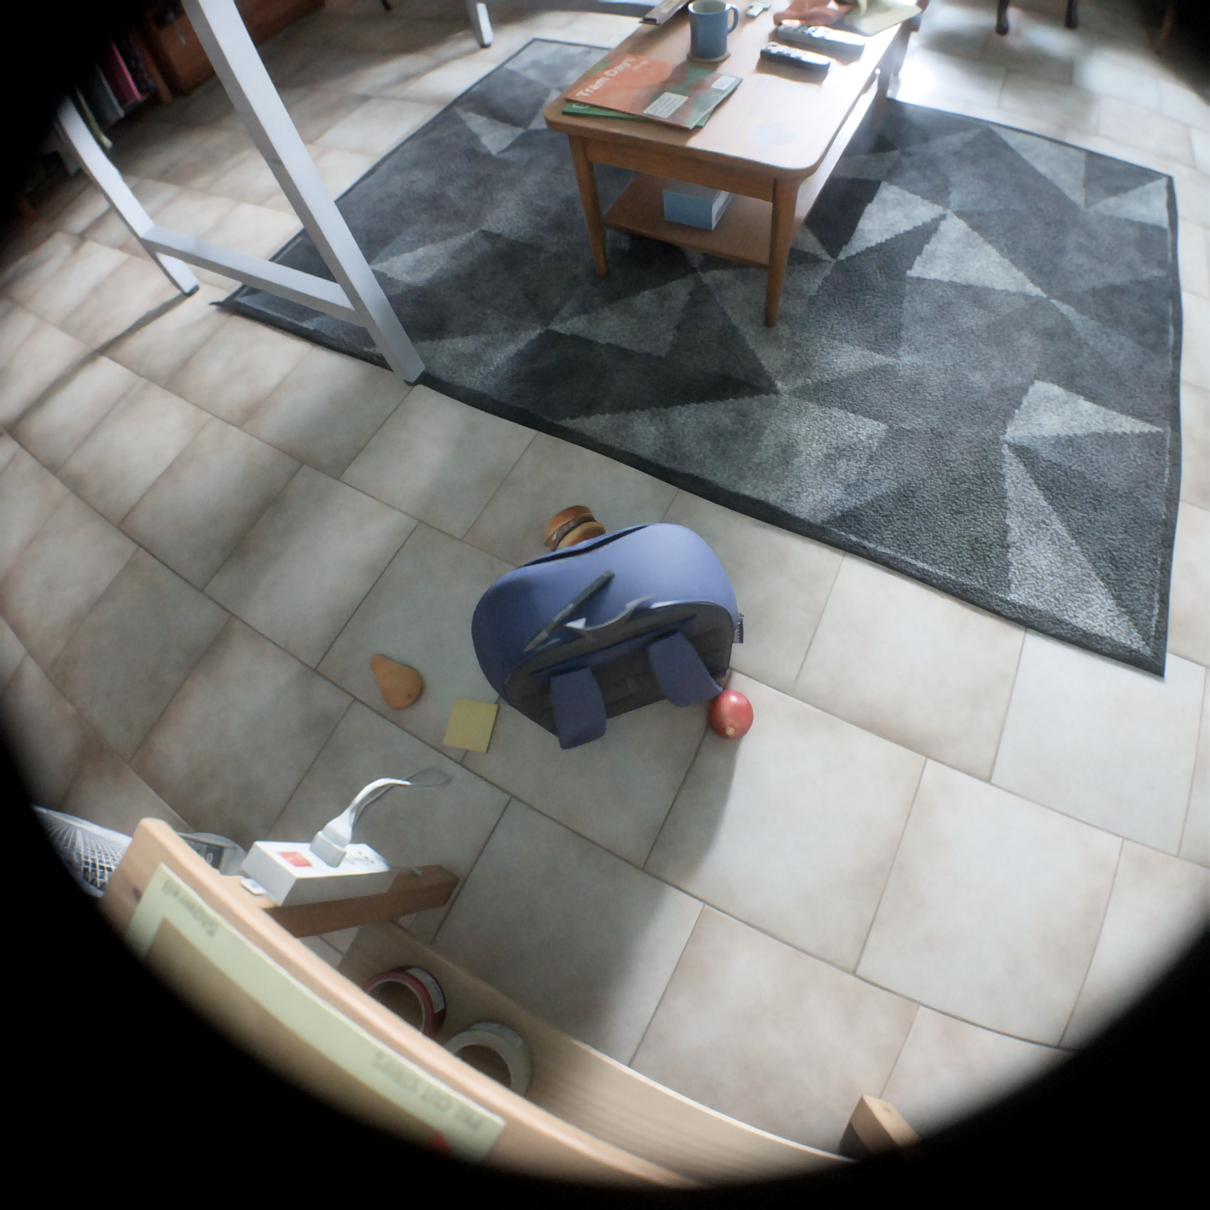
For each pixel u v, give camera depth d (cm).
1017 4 227.7
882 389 127.2
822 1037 73.8
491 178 175.1
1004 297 138.7
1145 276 140.6
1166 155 168.6
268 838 90.4
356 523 119.3
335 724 99.6
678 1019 76.3
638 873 86.3
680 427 125.4
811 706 97.0
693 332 138.6
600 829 89.7
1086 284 139.9
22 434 139.8
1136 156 168.2
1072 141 172.4
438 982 65.9
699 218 132.5
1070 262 143.4
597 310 144.0
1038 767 89.4
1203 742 88.1
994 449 118.1
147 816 92.0
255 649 107.0
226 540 119.2
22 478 132.1
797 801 90.0
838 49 120.7
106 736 99.3
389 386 136.9
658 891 84.9
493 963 80.9
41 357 154.8
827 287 143.2
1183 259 144.2
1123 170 163.5
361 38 242.9
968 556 107.3
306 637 107.8
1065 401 122.8
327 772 95.6
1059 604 101.7
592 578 65.6
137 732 99.7
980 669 97.8
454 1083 31.1
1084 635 98.5
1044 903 79.6
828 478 117.1
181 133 215.9
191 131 215.4
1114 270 142.1
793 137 104.1
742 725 90.1
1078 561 105.2
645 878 85.9
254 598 112.3
